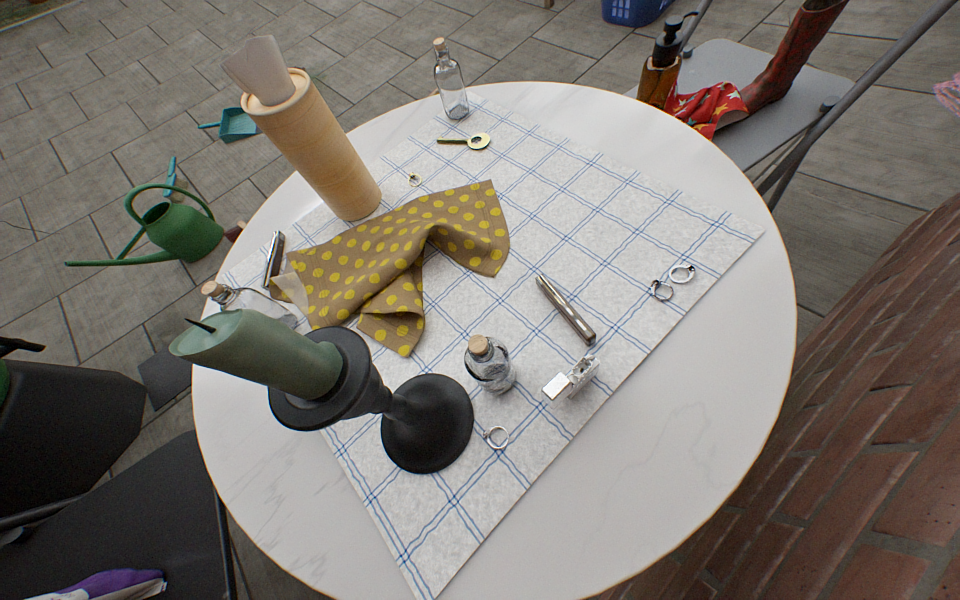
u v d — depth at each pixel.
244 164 1.876
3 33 3.143
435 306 0.405
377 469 0.334
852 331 0.745
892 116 1.259
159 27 2.838
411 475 0.326
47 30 3.071
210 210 1.607
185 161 1.980
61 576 0.619
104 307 1.556
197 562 0.585
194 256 1.574
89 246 1.766
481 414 0.339
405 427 0.313
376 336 0.396
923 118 1.234
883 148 1.211
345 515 0.325
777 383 0.310
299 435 0.369
